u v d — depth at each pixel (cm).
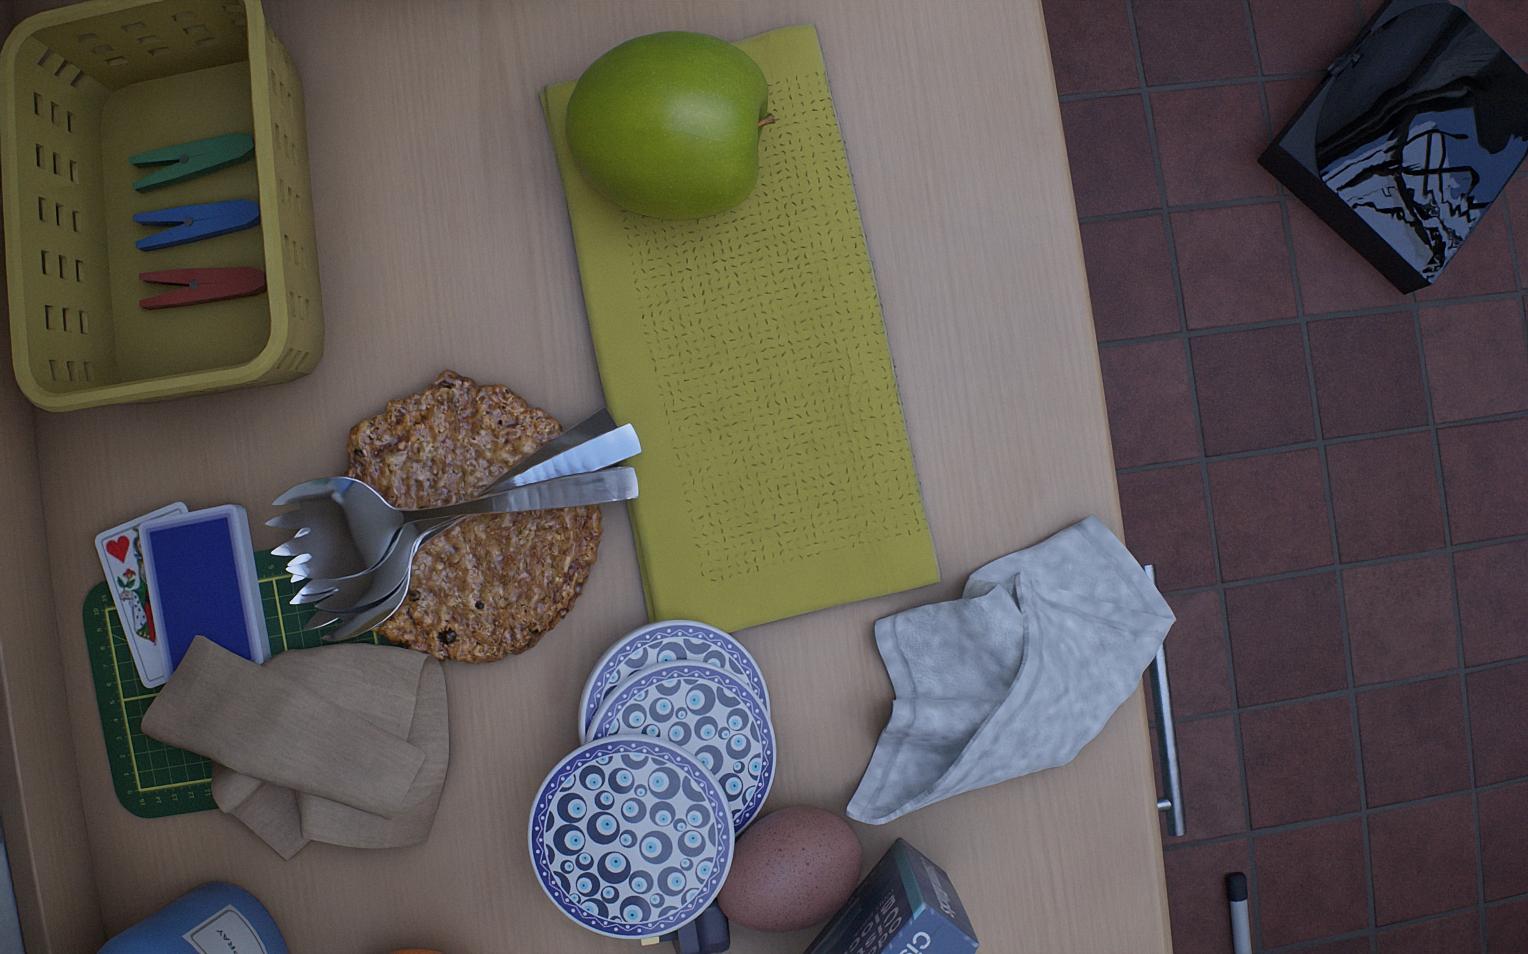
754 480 68.0
